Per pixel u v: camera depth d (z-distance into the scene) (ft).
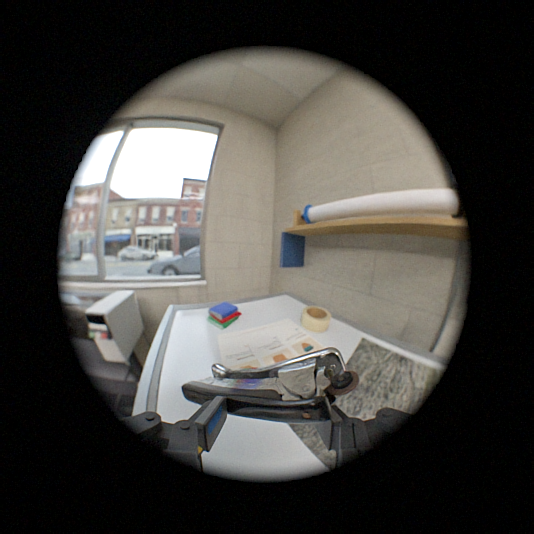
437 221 0.257
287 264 2.194
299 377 0.187
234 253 2.983
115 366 0.636
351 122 0.940
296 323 1.291
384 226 0.771
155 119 1.061
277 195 3.207
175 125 1.572
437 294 0.409
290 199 2.727
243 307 1.646
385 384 0.312
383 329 0.995
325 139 1.534
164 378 0.408
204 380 0.304
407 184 0.626
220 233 2.723
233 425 0.268
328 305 1.896
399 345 0.564
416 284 0.676
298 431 0.235
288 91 1.355
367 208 0.951
